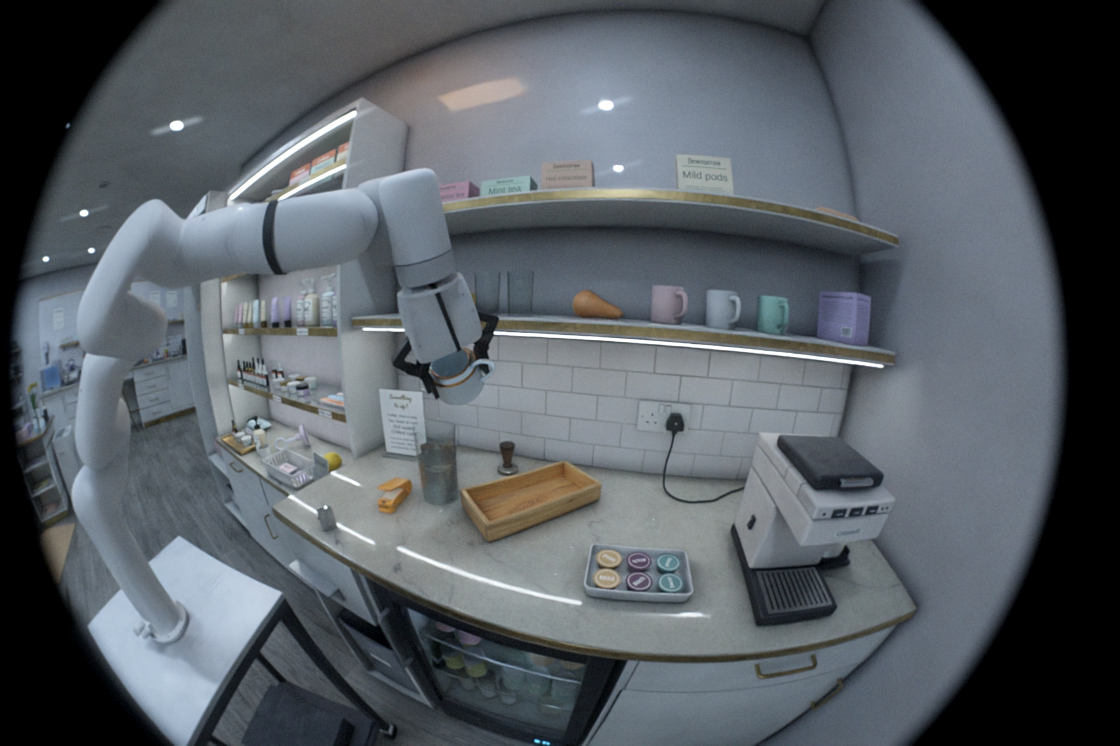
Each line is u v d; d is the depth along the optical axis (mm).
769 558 423
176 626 157
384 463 893
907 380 411
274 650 695
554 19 685
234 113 762
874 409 538
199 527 1183
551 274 883
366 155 774
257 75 601
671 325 622
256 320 1099
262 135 1084
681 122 684
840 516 273
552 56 730
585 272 854
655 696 381
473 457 981
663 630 373
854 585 323
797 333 706
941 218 229
